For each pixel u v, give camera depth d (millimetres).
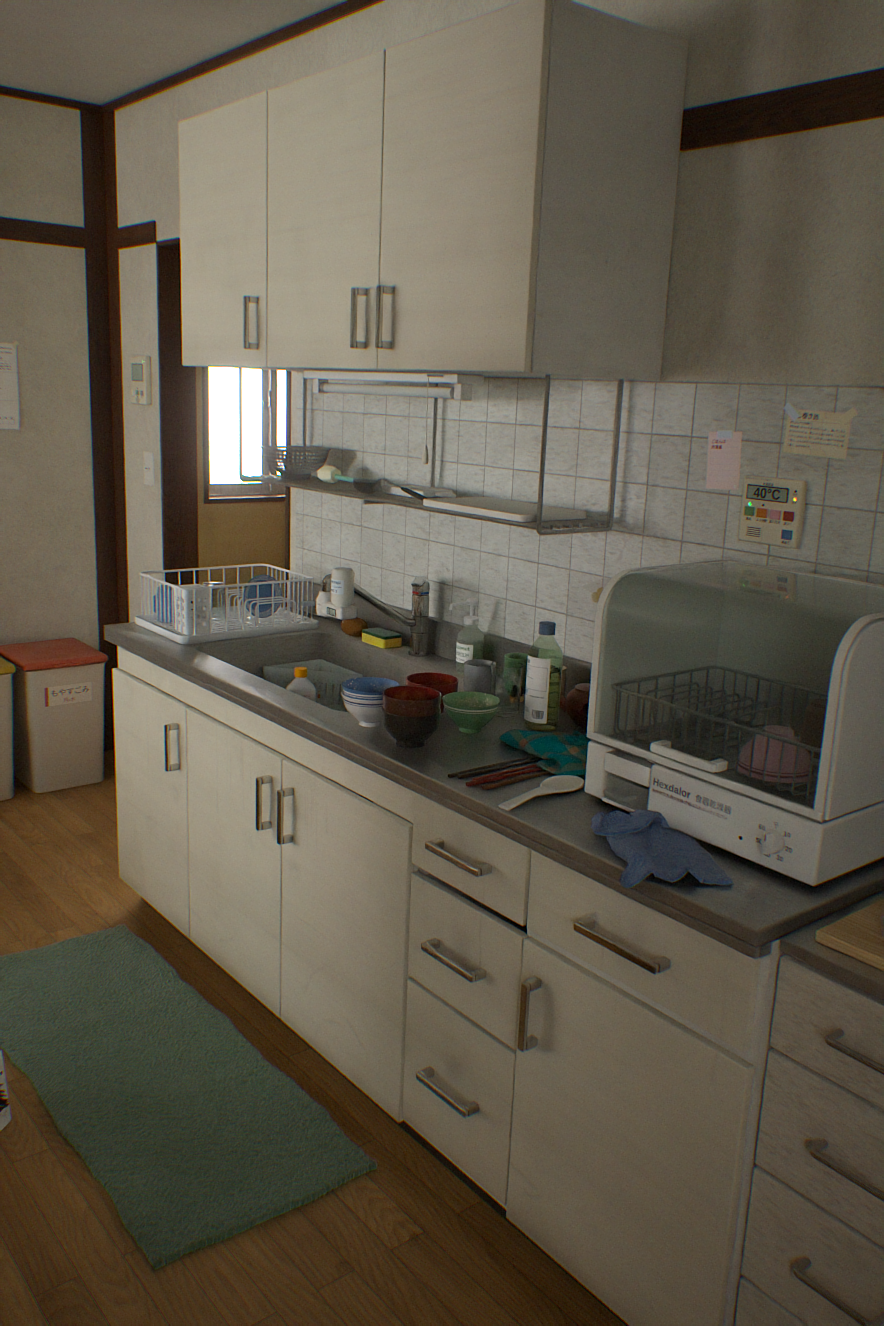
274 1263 1911
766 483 1992
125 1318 1787
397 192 2163
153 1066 2428
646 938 1584
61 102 3864
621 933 1622
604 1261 1733
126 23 3024
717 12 1975
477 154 1975
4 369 3950
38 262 3947
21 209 3875
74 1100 2301
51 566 4209
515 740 2071
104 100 3876
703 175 2039
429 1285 1878
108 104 3901
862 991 1362
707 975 1504
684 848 1635
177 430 3943
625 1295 1705
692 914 1485
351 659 2940
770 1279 1517
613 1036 1657
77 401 4137
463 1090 1980
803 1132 1445
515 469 2518
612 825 1686
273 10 2869
